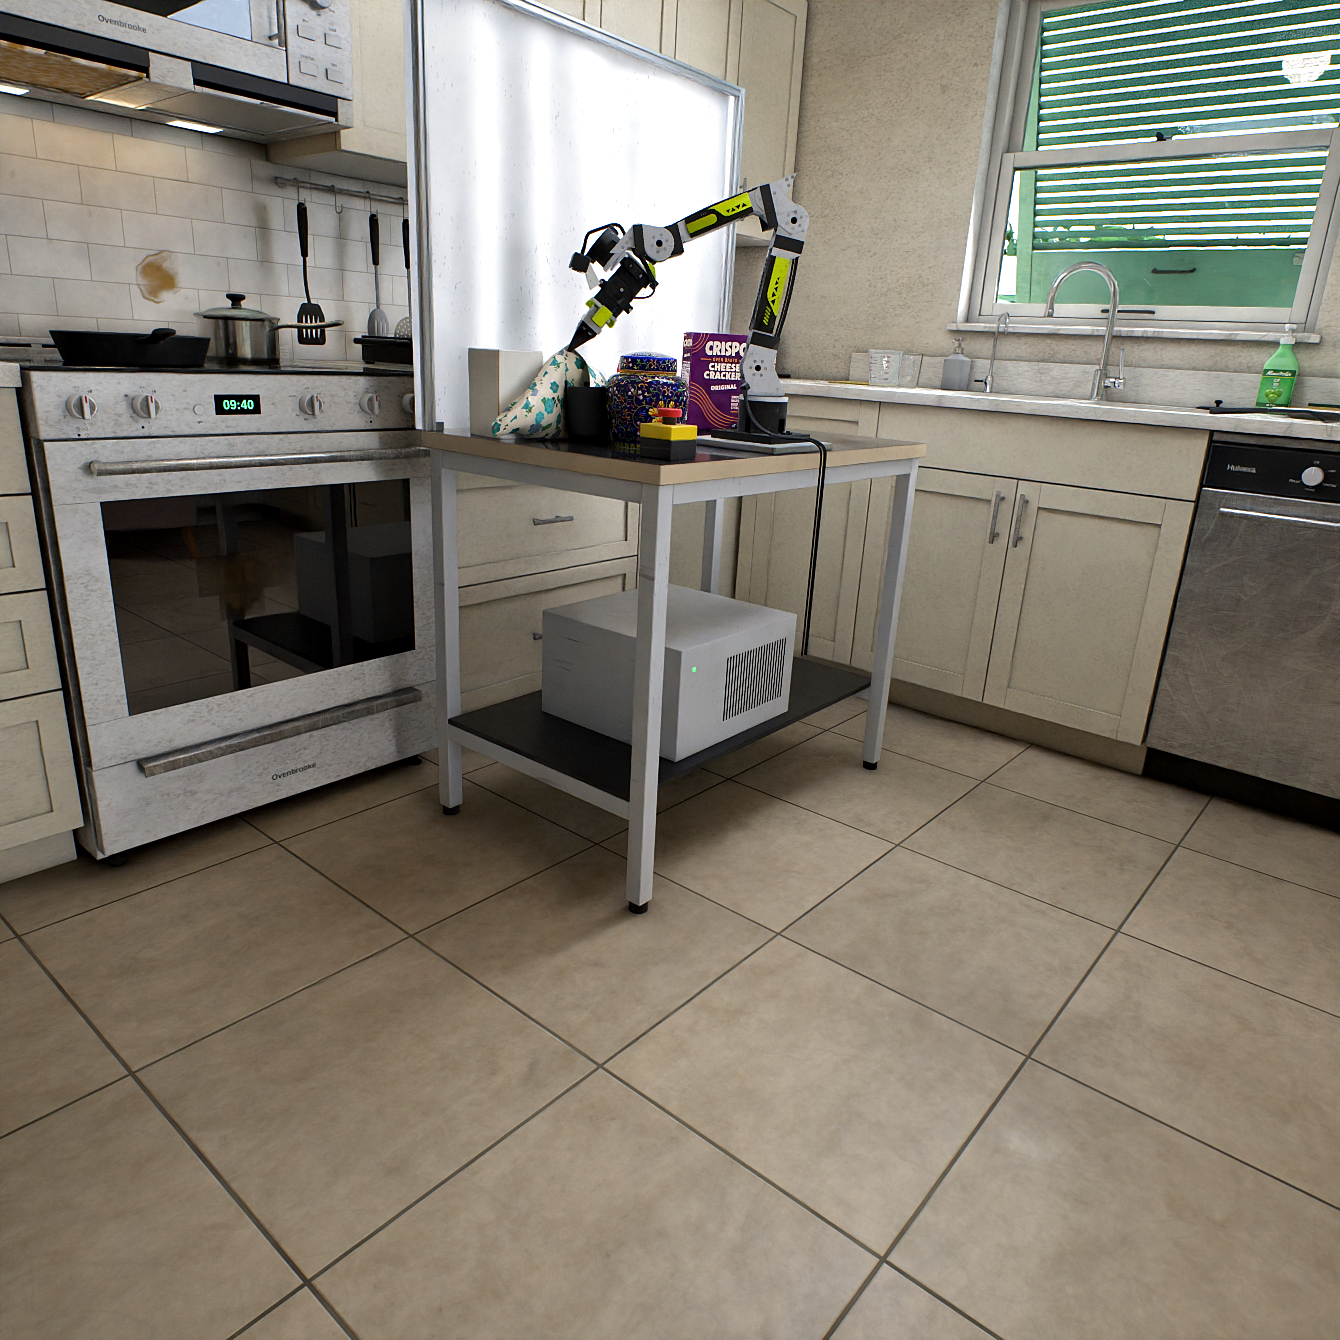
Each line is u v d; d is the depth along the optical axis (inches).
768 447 67.89
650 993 59.95
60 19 62.13
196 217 85.33
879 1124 50.57
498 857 74.81
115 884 68.23
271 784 76.87
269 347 83.91
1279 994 63.14
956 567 102.26
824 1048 55.98
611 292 67.81
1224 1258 43.75
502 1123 49.27
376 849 74.95
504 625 94.93
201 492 66.73
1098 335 110.14
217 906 66.36
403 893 69.23
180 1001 56.78
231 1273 40.51
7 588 60.73
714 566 102.15
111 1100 49.21
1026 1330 39.99
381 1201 44.38
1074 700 97.02
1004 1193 46.69
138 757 67.77
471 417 69.95
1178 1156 49.46
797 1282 41.59
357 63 80.85
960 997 61.19
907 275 123.31
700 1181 46.46
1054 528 94.73
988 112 113.72
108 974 58.75
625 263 67.57
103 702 65.03
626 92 80.21
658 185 85.39
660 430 60.29
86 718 64.42
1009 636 99.73
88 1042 53.09
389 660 82.47
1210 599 86.95
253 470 69.22
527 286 76.59
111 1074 50.92
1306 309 99.72
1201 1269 43.15
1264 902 74.35
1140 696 92.45
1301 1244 44.66
